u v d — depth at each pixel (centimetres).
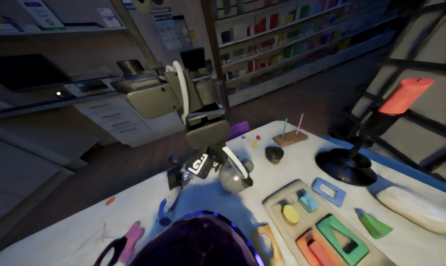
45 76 149.1
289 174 42.1
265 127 68.4
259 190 39.5
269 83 244.6
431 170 59.5
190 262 17.7
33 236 47.5
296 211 32.5
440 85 58.5
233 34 183.4
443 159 55.6
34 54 139.9
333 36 285.5
